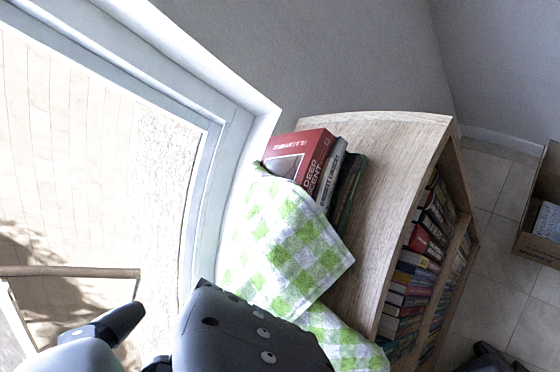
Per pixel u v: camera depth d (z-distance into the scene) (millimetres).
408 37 198
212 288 57
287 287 183
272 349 64
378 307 271
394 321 447
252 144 176
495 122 605
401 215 229
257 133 169
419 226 336
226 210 217
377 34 155
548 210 720
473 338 1043
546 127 540
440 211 377
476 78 386
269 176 129
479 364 739
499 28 195
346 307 272
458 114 605
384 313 435
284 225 157
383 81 261
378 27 143
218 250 242
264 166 141
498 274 943
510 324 1001
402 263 411
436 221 394
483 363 730
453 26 205
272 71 101
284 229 159
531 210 831
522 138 659
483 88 428
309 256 192
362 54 173
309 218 171
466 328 1034
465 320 1024
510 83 377
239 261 164
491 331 1022
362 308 270
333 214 208
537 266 908
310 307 213
